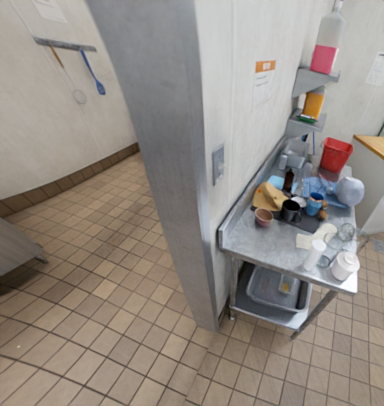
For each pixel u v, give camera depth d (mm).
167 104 371
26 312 1341
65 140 2097
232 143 653
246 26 476
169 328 1410
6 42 1664
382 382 1331
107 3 296
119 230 1948
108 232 1912
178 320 1461
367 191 2086
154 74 339
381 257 2179
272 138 1225
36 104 1848
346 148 1446
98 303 1441
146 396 1121
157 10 280
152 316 1446
